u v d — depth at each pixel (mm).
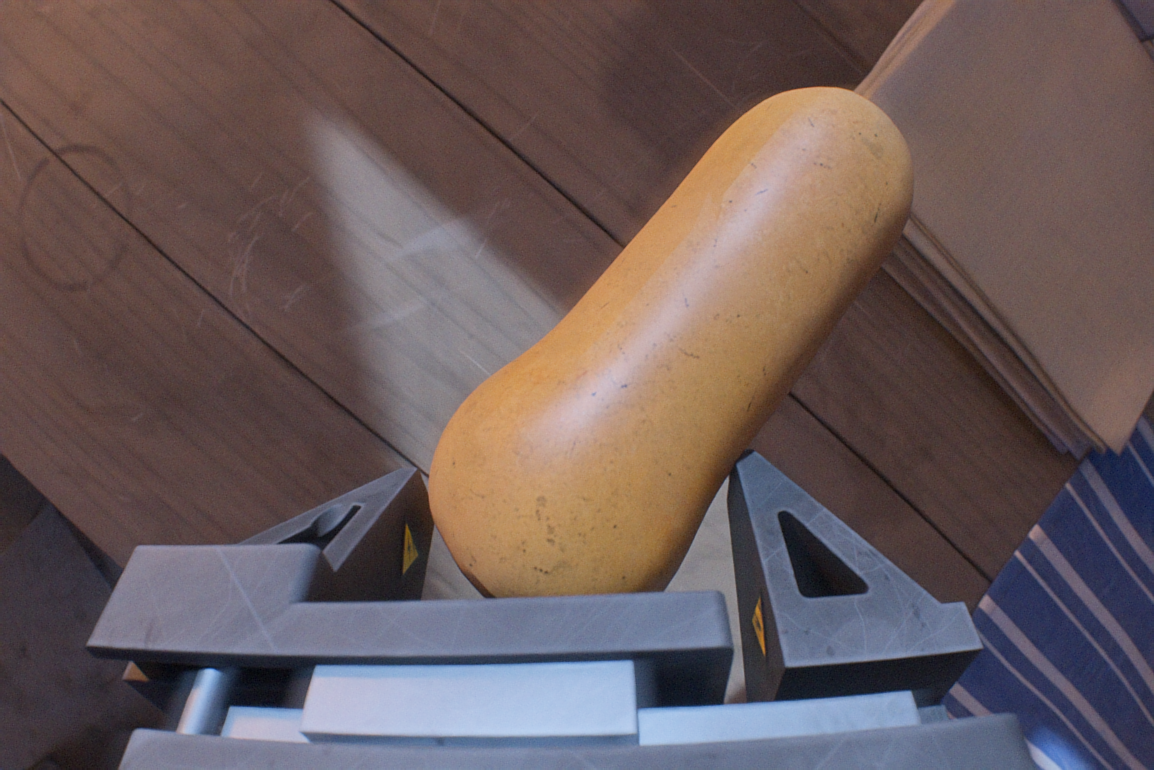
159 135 300
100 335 309
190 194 304
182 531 320
